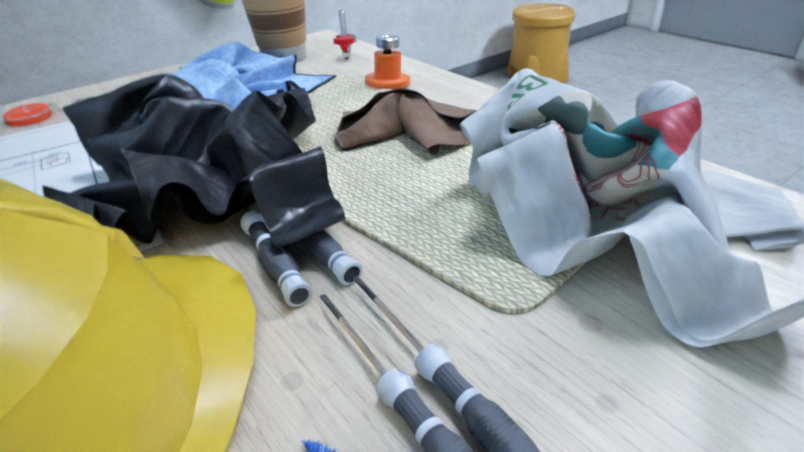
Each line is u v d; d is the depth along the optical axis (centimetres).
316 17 236.6
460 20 292.8
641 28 394.0
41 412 15.3
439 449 20.9
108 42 189.2
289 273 30.4
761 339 27.1
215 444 22.3
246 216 35.5
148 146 38.3
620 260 32.8
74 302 17.5
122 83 64.2
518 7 298.0
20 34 172.3
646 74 313.1
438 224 36.1
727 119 257.2
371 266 33.2
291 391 25.5
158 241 36.1
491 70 327.8
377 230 35.7
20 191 20.0
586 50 355.5
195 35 207.1
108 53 190.8
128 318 19.7
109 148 40.2
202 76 54.6
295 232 31.6
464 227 35.6
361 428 23.7
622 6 389.0
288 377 26.2
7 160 47.4
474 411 22.4
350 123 50.1
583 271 32.0
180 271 31.5
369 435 23.4
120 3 186.2
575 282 31.2
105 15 185.0
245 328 28.1
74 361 16.7
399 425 23.8
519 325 28.6
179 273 31.3
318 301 30.7
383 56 56.9
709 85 294.8
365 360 27.0
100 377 17.5
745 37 342.2
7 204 18.0
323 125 50.5
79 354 16.9
